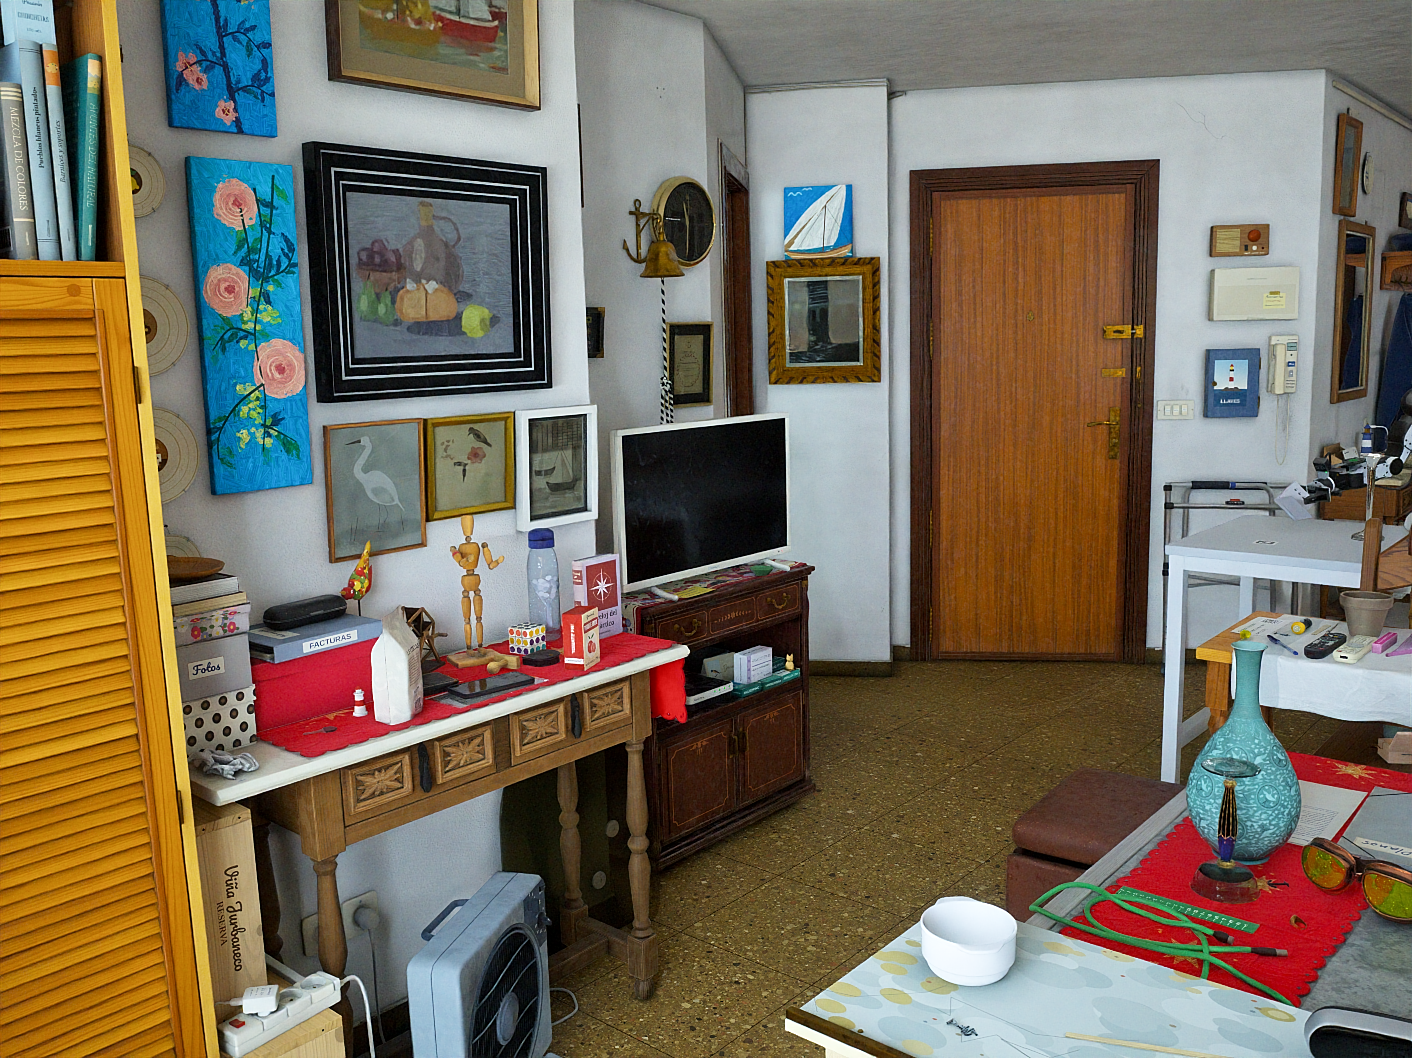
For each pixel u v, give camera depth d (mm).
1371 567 2943
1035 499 5140
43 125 1477
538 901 2299
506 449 2597
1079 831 2515
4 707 1489
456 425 2494
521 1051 2288
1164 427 5004
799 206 4814
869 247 4821
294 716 2067
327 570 2312
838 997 1364
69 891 1568
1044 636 5227
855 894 3107
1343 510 5014
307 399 2250
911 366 5113
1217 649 2751
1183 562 3475
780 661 3643
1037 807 2653
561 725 2349
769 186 4846
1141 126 4831
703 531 3334
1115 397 5019
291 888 2308
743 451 3437
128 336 1562
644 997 2626
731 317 4860
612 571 2608
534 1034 2337
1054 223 4948
